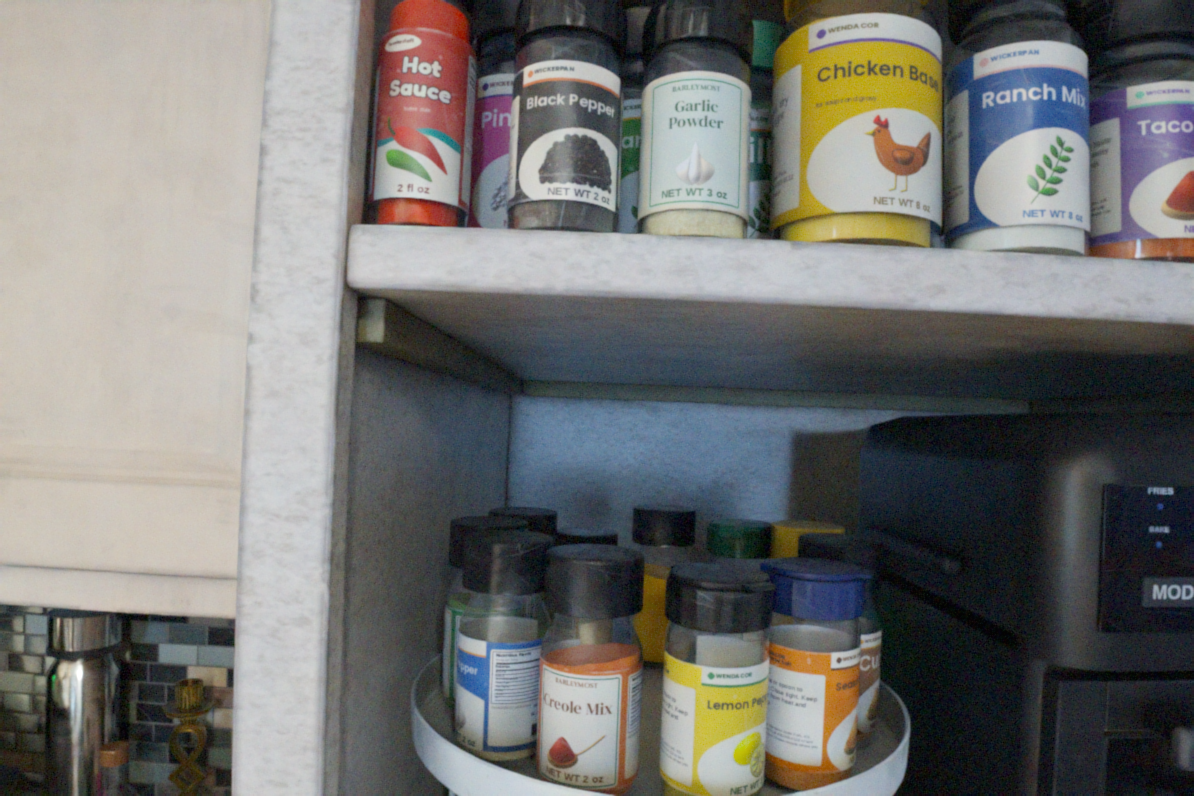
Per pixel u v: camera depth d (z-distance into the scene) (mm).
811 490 884
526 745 337
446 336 423
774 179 309
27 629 885
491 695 333
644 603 489
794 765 320
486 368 581
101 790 730
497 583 336
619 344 446
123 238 568
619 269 268
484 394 687
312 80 269
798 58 295
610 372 691
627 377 755
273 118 268
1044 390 701
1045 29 316
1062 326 304
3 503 561
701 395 868
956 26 315
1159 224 282
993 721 375
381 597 368
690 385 856
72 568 563
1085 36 309
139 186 569
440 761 324
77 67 571
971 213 294
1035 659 347
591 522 881
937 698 439
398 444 391
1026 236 281
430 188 282
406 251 268
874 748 373
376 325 299
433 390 471
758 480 883
